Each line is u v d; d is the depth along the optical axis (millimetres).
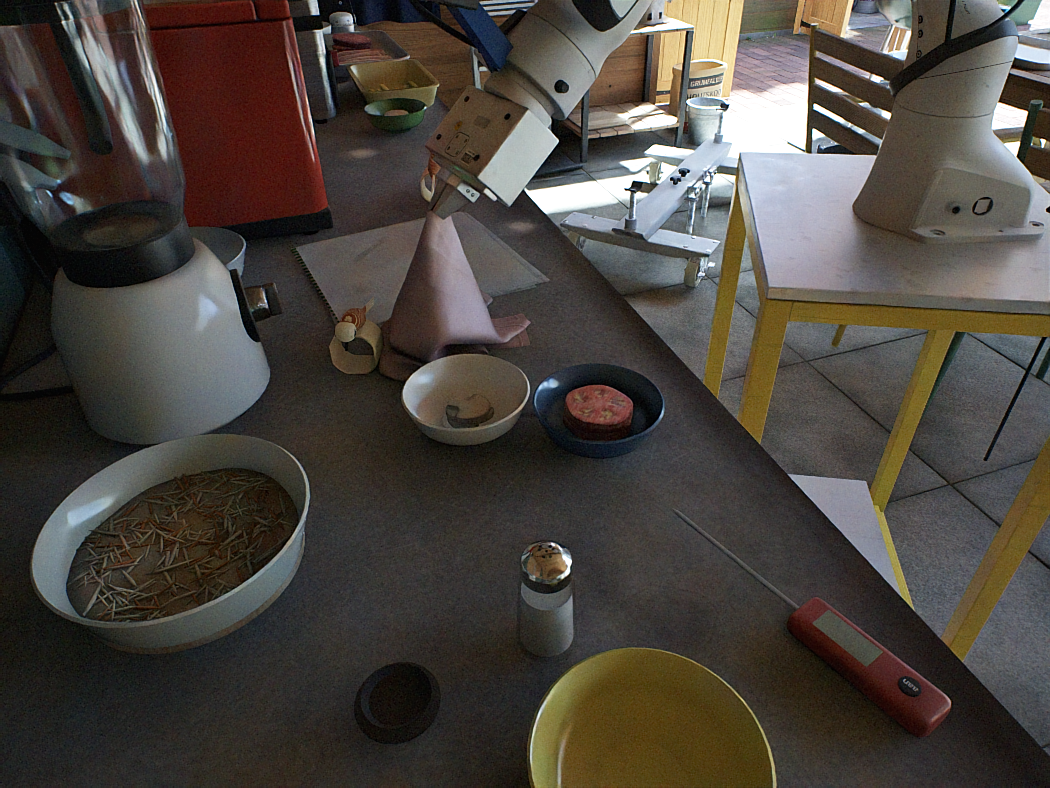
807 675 476
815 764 431
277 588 497
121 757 442
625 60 4080
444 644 499
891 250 899
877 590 528
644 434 608
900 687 447
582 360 767
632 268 2893
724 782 409
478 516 592
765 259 887
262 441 562
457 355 705
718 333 1363
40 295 897
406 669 454
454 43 3733
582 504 601
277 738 449
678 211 3324
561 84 657
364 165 1240
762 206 1013
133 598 478
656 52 4100
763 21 6016
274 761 438
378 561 557
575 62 661
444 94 3858
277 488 560
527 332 812
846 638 476
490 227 1033
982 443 2033
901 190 918
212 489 557
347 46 1855
